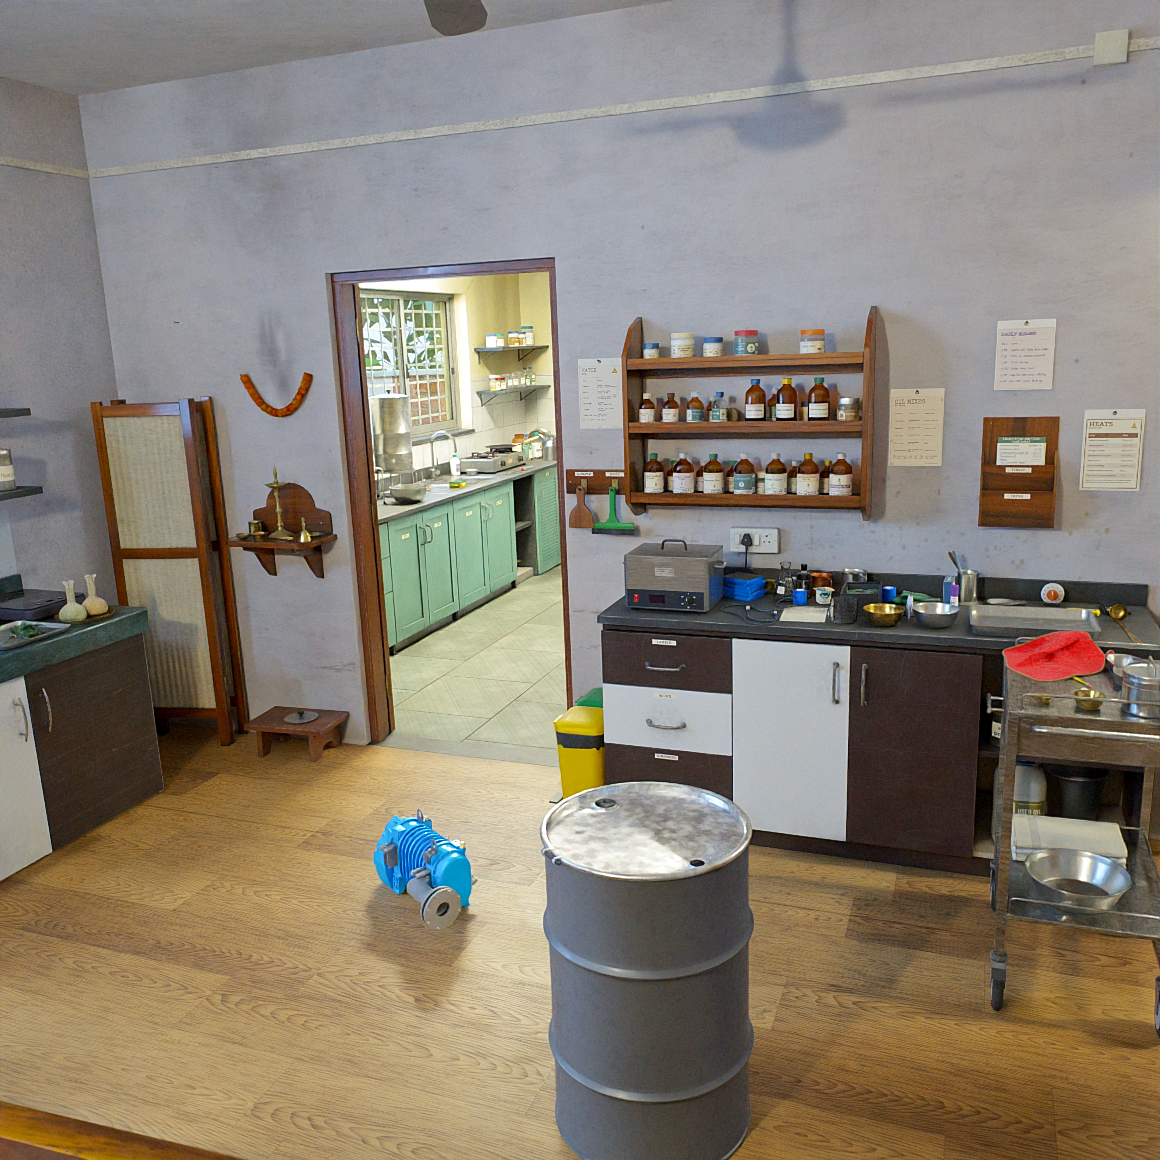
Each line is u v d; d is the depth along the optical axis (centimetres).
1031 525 355.7
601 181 390.3
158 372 483.9
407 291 756.1
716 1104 229.0
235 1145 243.9
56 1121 143.5
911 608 351.1
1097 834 305.3
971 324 355.8
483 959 313.9
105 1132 141.1
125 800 422.4
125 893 361.0
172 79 444.7
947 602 358.5
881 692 342.1
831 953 310.0
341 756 475.6
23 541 450.1
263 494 477.9
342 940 327.0
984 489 361.9
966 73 339.7
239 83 435.5
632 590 371.6
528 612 718.9
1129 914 267.0
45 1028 289.5
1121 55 320.8
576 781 398.6
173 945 327.9
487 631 674.9
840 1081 256.9
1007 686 284.0
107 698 411.1
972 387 360.1
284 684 498.3
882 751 346.5
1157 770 366.3
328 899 351.8
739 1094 235.4
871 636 336.7
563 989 230.5
